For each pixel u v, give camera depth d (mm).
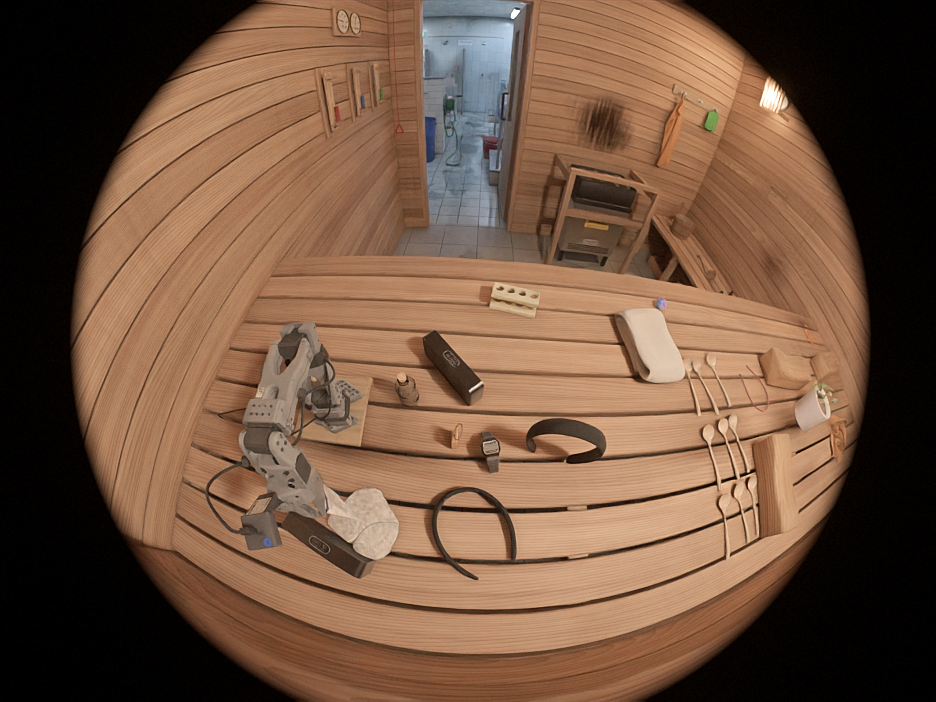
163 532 273
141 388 310
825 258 670
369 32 903
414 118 1652
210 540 325
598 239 2019
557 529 417
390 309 694
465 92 5698
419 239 2354
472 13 3689
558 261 2250
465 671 233
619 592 334
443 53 4762
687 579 322
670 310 740
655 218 2036
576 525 420
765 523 330
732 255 1524
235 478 419
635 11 753
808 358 674
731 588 289
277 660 129
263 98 495
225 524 145
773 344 687
